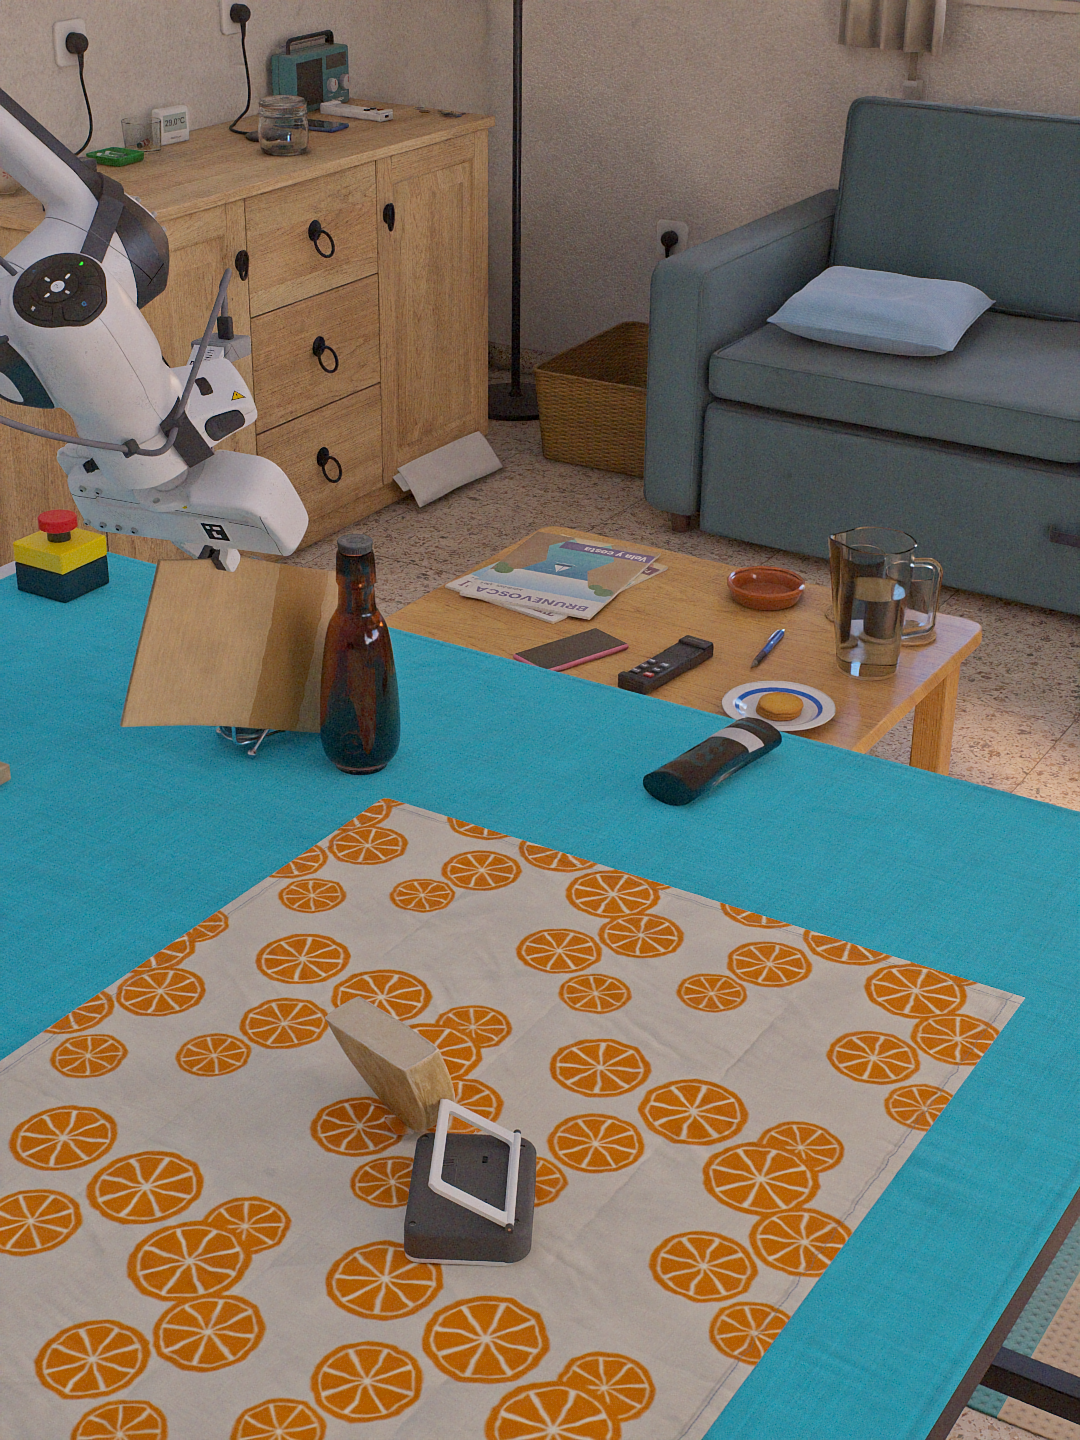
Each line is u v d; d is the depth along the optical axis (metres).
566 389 4.904
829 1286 1.265
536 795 1.818
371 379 4.503
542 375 4.914
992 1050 1.485
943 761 3.143
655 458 4.488
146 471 1.621
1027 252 4.488
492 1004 1.529
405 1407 1.171
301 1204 1.325
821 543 4.358
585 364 5.158
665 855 1.727
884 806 1.807
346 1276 1.267
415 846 1.734
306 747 1.895
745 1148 1.382
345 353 4.400
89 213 1.610
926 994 1.546
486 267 4.785
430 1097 1.328
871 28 4.730
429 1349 1.212
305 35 4.626
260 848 1.730
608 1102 1.425
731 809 1.799
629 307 5.403
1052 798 3.520
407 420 4.663
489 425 5.250
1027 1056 1.479
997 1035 1.501
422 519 4.658
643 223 5.291
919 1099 1.431
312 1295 1.252
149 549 4.015
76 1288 1.255
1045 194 4.443
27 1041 1.483
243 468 1.662
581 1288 1.260
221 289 1.596
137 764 1.862
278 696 1.856
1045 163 4.426
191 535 1.719
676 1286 1.262
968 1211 1.328
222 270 4.009
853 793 1.827
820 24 4.858
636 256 5.337
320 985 1.548
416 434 4.716
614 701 1.987
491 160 5.455
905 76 4.794
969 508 4.152
